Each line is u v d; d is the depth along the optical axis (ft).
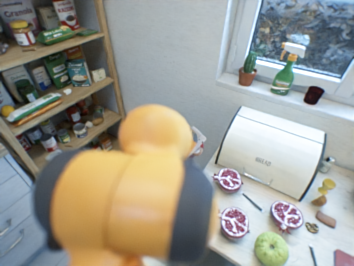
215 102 3.795
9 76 3.653
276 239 2.095
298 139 2.731
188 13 3.117
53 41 3.440
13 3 3.411
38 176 0.723
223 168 3.089
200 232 0.622
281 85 3.077
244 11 2.975
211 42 3.181
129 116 0.932
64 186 0.688
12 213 3.245
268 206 2.639
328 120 2.902
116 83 4.842
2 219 3.141
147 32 3.726
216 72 3.430
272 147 2.733
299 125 2.925
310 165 2.547
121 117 5.477
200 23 3.104
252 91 3.278
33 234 3.758
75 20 4.046
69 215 0.668
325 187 2.689
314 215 2.557
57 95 3.853
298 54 2.774
